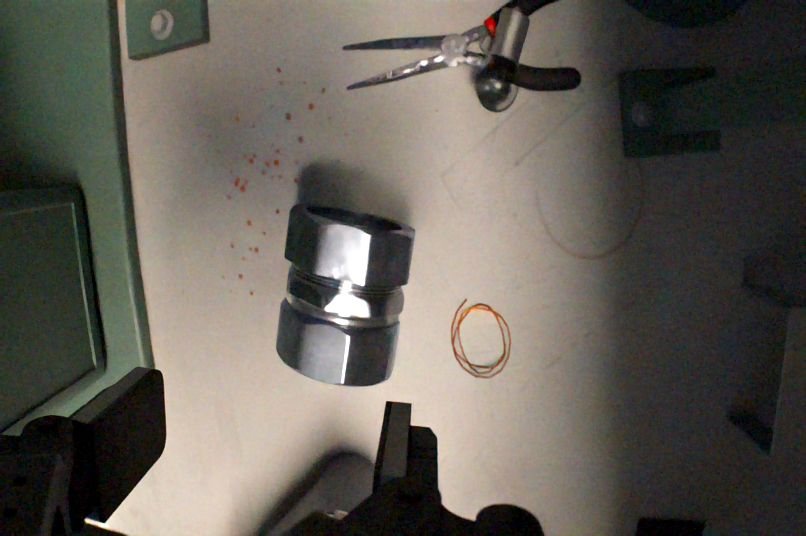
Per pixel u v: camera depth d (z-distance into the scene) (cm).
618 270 30.2
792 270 29.1
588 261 30.3
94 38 29.7
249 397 33.0
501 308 31.1
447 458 32.4
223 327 32.6
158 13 28.9
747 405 30.4
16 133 30.9
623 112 28.6
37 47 30.1
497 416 31.8
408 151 30.5
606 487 31.8
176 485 34.2
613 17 28.5
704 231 29.5
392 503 9.8
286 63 30.4
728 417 30.5
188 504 34.3
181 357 33.1
